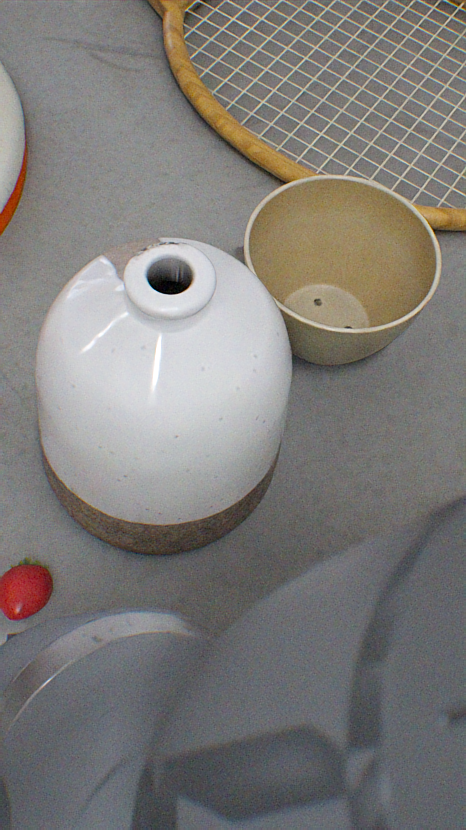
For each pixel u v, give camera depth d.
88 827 0.188
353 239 0.562
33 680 0.256
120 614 0.276
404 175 0.628
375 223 0.552
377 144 0.654
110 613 0.278
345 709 0.108
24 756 0.227
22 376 0.523
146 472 0.393
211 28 0.696
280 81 0.675
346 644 0.115
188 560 0.479
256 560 0.484
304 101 0.667
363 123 0.663
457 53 0.716
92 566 0.471
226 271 0.408
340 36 0.709
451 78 0.685
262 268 0.542
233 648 0.140
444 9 0.742
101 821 0.187
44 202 0.590
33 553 0.471
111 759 0.197
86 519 0.444
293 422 0.529
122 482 0.401
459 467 0.527
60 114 0.631
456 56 0.714
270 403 0.404
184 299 0.370
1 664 0.297
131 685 0.224
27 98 0.635
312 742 0.111
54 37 0.670
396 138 0.659
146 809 0.140
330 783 0.106
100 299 0.390
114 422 0.380
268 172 0.627
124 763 0.194
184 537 0.444
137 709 0.210
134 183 0.607
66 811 0.195
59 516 0.483
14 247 0.568
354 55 0.700
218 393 0.383
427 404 0.547
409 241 0.541
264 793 0.115
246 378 0.390
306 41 0.701
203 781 0.127
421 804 0.093
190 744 0.134
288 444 0.521
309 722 0.113
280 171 0.611
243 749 0.122
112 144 0.623
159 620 0.272
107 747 0.201
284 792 0.112
